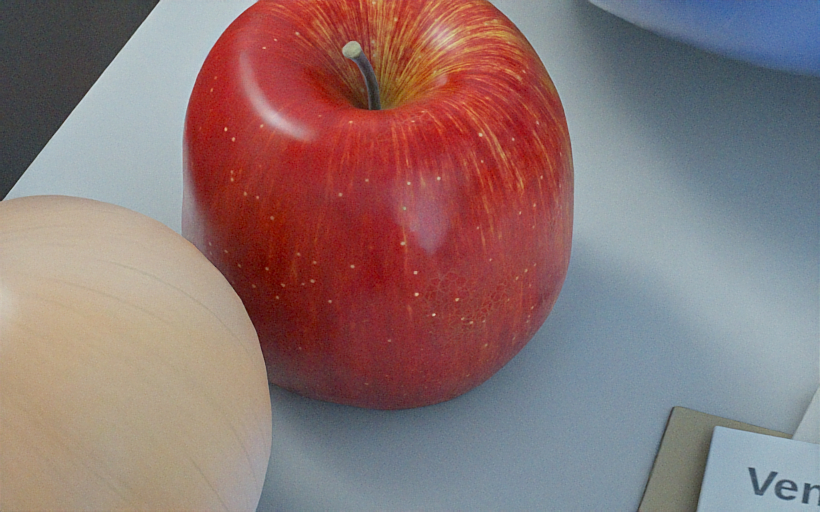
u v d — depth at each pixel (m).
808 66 0.430
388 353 0.396
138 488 0.336
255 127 0.389
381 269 0.385
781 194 0.472
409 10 0.412
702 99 0.495
